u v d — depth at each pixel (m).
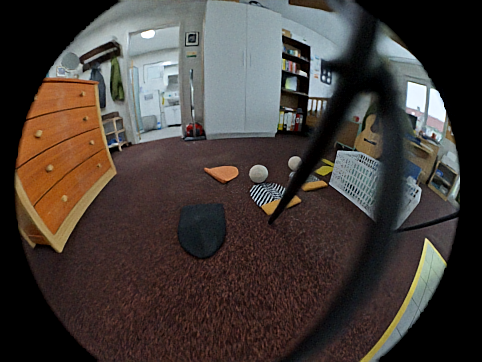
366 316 0.162
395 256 0.285
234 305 0.266
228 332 0.204
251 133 1.795
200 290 0.296
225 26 0.848
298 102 2.158
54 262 0.183
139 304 0.226
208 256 0.382
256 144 1.482
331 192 0.696
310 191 0.703
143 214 0.526
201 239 0.423
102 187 0.695
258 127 1.721
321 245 0.410
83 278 0.214
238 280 0.327
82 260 0.266
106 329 0.123
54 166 0.265
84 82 0.332
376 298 0.193
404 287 0.164
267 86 1.424
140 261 0.341
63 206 0.321
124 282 0.266
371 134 0.940
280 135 2.059
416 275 0.164
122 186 0.721
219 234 0.455
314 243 0.421
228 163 0.999
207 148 1.333
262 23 0.870
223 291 0.298
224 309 0.256
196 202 0.614
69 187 0.376
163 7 0.620
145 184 0.743
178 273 0.331
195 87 1.657
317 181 0.766
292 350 0.053
